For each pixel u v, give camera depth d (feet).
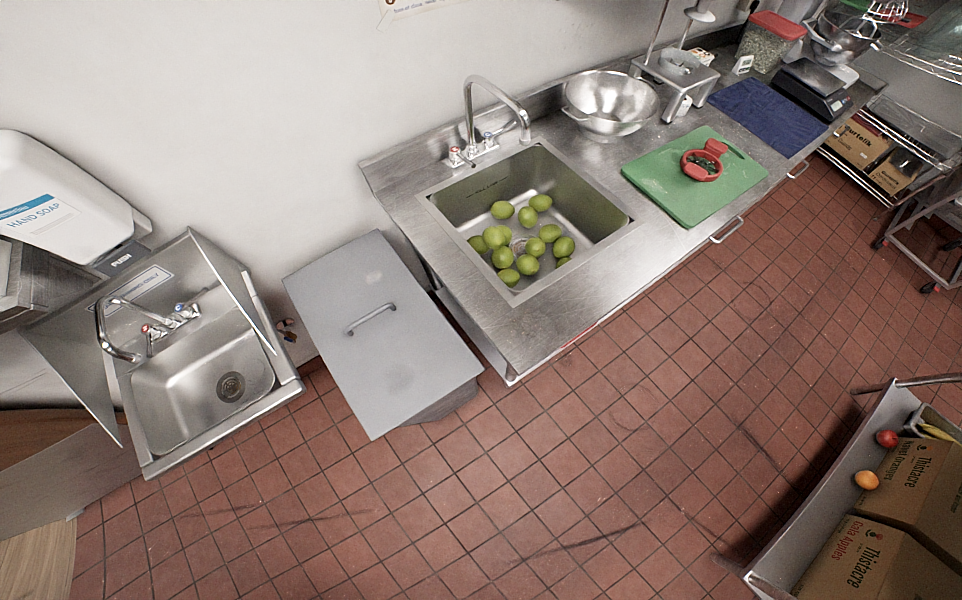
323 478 4.241
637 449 4.448
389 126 2.493
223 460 4.267
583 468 4.346
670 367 4.990
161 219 1.909
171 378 2.549
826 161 7.212
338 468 4.314
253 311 2.302
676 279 5.694
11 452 2.342
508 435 4.564
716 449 4.400
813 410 4.579
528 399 4.797
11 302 1.166
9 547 3.633
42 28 1.017
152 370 2.357
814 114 3.507
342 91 2.054
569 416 4.681
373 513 4.049
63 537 3.651
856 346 5.041
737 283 5.653
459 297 2.394
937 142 5.089
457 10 2.031
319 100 2.009
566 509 4.097
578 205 3.209
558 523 4.013
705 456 4.362
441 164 2.989
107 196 1.482
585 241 3.413
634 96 3.097
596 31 2.859
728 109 3.436
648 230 2.662
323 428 4.566
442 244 2.598
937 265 5.819
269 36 1.540
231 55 1.496
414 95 2.399
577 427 4.608
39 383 2.267
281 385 2.307
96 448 2.957
